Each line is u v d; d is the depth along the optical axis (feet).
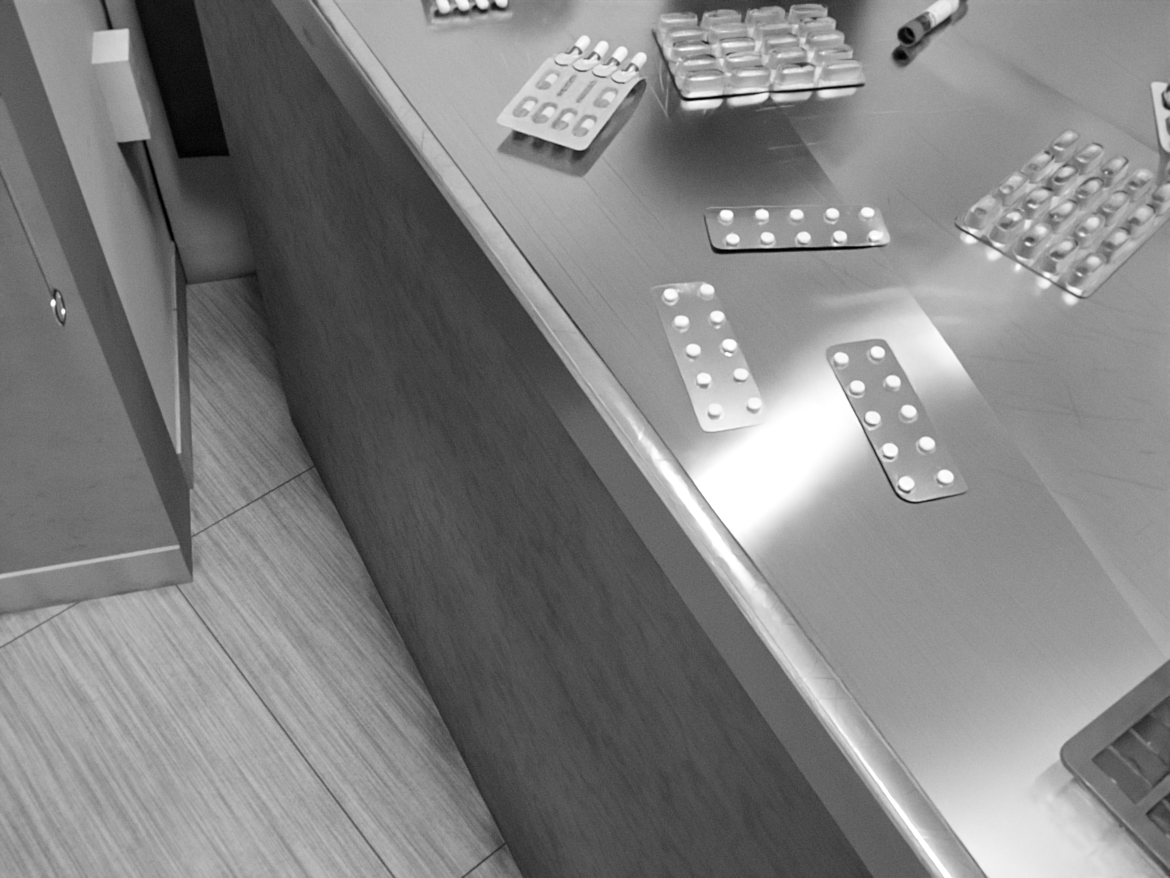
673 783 2.238
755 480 1.835
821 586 1.715
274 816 4.395
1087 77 2.599
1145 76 2.616
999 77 2.579
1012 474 1.863
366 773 4.520
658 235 2.192
